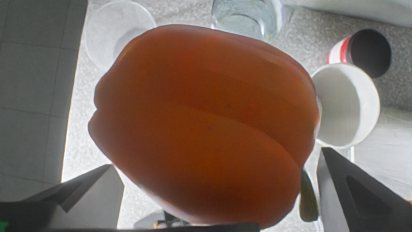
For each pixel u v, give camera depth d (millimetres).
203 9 464
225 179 94
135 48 97
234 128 94
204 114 92
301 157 104
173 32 97
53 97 1357
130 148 94
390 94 465
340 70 339
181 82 91
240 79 92
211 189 94
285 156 99
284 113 95
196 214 99
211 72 90
